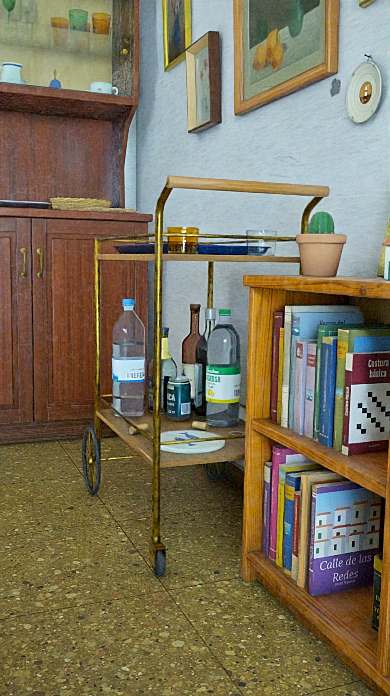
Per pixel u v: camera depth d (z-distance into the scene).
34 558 1.552
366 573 1.295
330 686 1.101
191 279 2.379
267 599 1.382
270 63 1.780
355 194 1.465
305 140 1.648
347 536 1.267
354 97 1.443
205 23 2.194
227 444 1.620
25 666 1.140
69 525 1.748
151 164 2.751
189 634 1.247
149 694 1.072
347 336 1.150
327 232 1.320
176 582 1.448
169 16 2.466
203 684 1.100
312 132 1.618
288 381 1.332
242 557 1.460
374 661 1.052
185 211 2.413
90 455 1.978
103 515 1.821
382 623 1.010
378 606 1.131
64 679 1.107
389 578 0.992
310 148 1.628
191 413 1.944
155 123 2.689
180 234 1.422
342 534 1.262
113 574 1.480
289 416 1.327
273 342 1.389
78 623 1.278
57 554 1.575
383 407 1.167
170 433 1.673
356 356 1.133
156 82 2.662
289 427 1.328
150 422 1.827
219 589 1.420
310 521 1.274
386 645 1.005
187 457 1.507
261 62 1.825
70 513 1.831
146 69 2.773
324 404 1.206
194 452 1.537
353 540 1.274
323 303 1.439
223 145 2.094
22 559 1.546
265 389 1.412
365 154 1.428
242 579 1.467
